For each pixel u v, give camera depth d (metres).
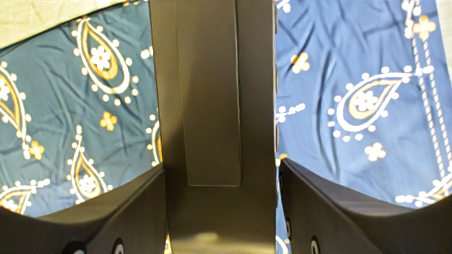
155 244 0.114
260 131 0.117
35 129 0.207
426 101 0.179
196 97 0.115
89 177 0.211
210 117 0.116
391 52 0.175
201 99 0.115
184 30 0.110
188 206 0.127
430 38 0.171
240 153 0.119
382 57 0.176
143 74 0.191
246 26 0.110
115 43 0.189
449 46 0.173
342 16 0.173
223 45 0.110
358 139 0.187
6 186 0.219
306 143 0.191
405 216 0.051
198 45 0.111
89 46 0.191
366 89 0.180
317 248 0.093
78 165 0.210
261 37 0.110
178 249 0.133
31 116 0.205
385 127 0.184
